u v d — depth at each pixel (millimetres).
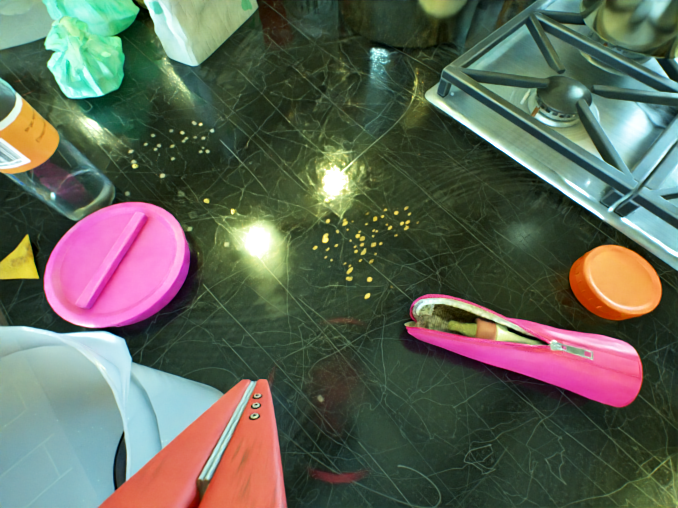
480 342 310
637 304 351
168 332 364
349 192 443
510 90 523
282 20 602
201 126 492
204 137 483
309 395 337
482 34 588
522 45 570
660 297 354
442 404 335
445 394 339
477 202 438
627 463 314
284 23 599
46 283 357
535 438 322
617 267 369
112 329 365
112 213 395
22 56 556
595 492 304
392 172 458
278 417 329
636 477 309
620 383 291
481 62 551
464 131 491
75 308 347
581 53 561
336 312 374
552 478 309
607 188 444
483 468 312
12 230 416
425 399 337
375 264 399
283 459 314
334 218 426
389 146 478
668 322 371
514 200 440
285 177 453
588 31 582
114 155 468
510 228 421
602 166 404
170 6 469
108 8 535
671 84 467
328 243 411
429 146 478
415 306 351
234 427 105
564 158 465
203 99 516
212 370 347
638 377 292
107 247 378
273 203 435
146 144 477
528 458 315
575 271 382
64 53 464
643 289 358
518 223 425
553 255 406
